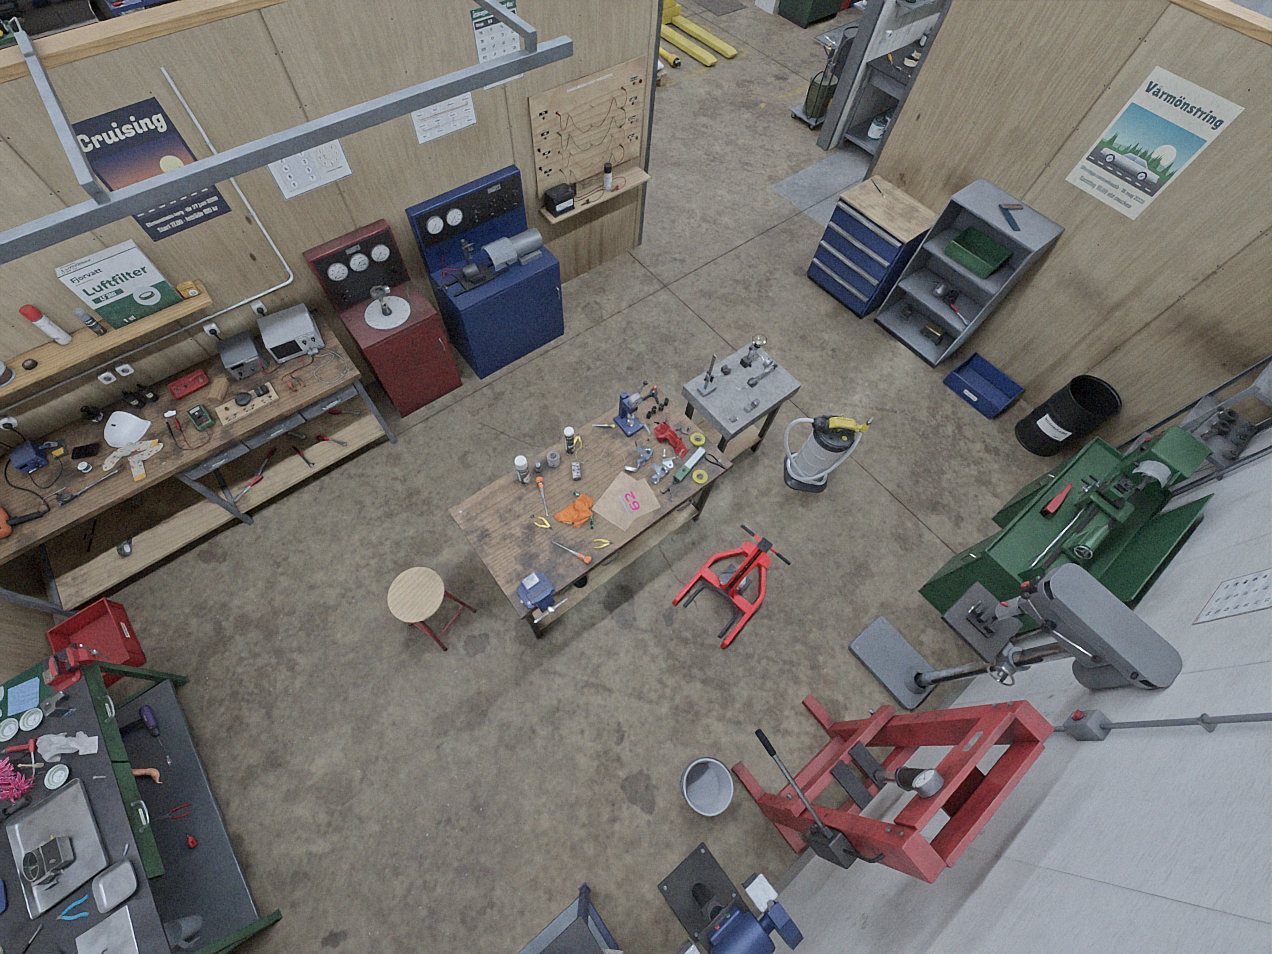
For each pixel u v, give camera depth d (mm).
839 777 2504
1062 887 1562
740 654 3542
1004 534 3164
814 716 3364
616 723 3325
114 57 2219
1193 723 1677
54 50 2103
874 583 3797
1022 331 4305
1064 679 2556
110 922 2099
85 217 1719
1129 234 3435
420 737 3253
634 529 2973
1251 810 1330
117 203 1746
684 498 3071
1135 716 1960
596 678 3445
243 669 3399
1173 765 1638
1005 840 1914
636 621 3623
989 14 3405
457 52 3046
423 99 2109
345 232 3410
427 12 2812
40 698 2474
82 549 3536
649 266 5222
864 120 6260
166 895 2699
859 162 6141
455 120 3321
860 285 4731
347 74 2793
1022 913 1588
